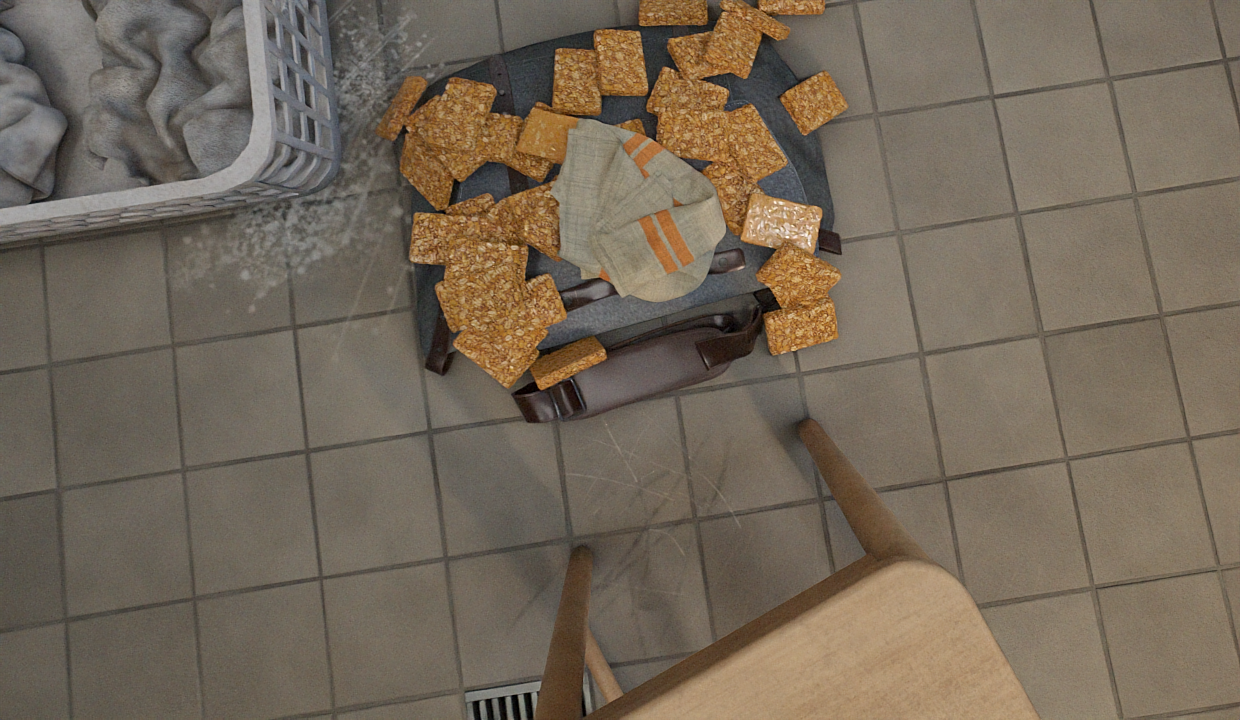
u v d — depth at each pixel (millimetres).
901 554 462
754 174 835
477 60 942
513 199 815
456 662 866
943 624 436
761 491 883
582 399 857
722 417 892
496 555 878
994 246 911
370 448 892
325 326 907
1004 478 882
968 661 433
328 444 893
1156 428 887
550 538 879
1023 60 935
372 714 860
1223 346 896
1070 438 886
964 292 906
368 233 919
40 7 948
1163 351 896
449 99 830
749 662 434
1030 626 865
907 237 913
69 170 926
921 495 881
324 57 907
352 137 931
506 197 863
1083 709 855
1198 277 905
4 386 903
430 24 946
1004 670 433
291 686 864
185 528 885
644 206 819
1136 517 876
